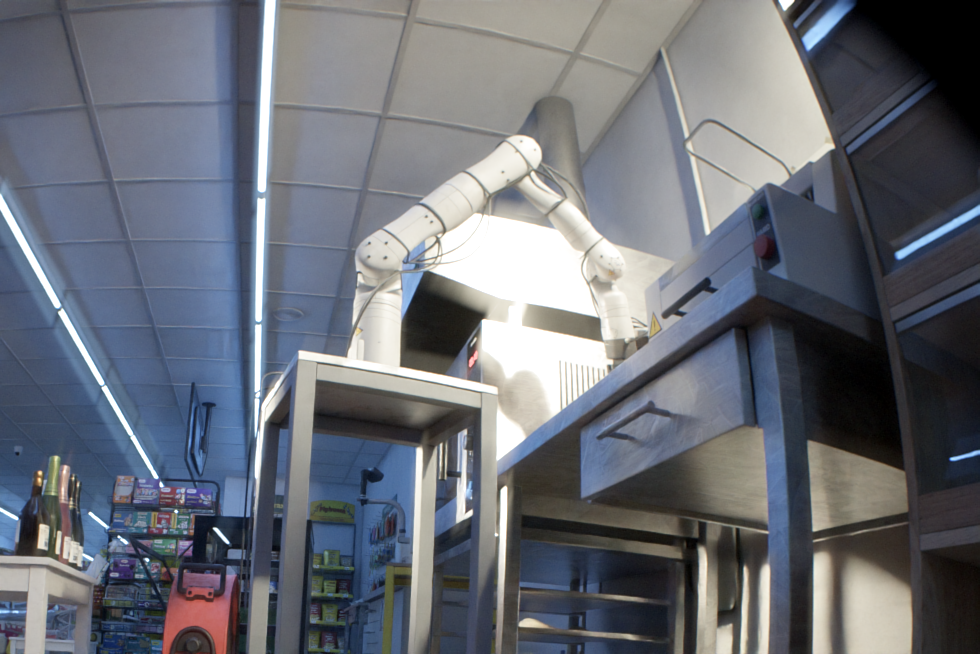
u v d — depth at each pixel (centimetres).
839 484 89.0
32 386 582.3
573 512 177.0
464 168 276.4
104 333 478.5
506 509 167.1
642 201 211.8
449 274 174.0
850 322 65.7
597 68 193.9
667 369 89.7
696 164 173.1
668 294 97.6
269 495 142.0
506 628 167.0
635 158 211.5
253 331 478.9
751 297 65.2
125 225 333.2
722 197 163.2
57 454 818.8
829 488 92.0
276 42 195.5
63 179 284.6
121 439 758.9
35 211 310.4
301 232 345.1
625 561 194.4
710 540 172.6
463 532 207.0
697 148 170.4
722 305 71.1
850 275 69.2
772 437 69.5
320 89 227.8
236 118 246.9
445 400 123.3
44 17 172.0
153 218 328.7
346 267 381.6
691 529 180.4
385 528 690.8
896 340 62.9
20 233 319.4
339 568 899.2
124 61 204.8
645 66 185.8
